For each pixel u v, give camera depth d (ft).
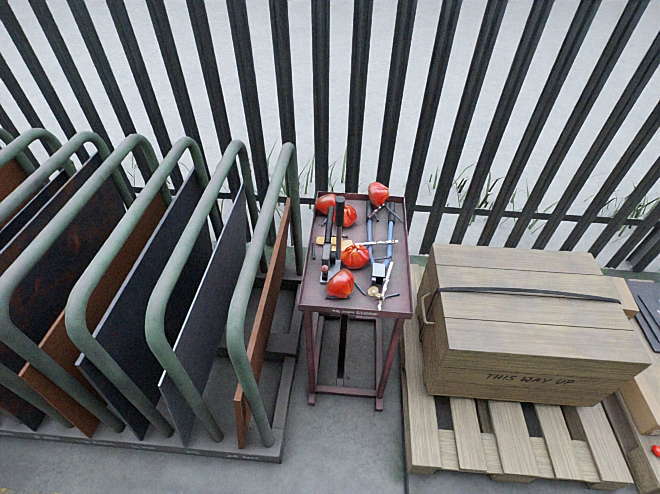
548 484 4.759
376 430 5.180
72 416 4.264
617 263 6.959
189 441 4.748
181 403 4.104
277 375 5.708
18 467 4.807
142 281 4.112
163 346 3.014
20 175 5.458
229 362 5.844
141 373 4.425
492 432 5.127
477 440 4.706
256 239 3.394
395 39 4.536
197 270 5.944
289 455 4.948
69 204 3.695
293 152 4.762
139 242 5.220
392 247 4.244
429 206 6.550
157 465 4.845
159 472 4.791
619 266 7.352
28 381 3.472
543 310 4.430
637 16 4.161
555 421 4.880
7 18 4.749
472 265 4.906
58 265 4.695
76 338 2.986
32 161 6.353
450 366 4.345
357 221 4.540
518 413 4.944
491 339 4.152
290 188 5.252
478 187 6.019
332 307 3.547
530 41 4.428
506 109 5.054
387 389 5.582
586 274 4.836
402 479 4.774
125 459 4.888
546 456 4.644
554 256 5.039
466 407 4.988
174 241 4.846
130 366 4.118
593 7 4.144
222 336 5.791
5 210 3.670
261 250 3.360
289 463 4.883
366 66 4.783
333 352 5.987
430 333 4.973
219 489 4.671
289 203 5.510
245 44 4.723
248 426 4.835
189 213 5.236
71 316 2.928
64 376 3.714
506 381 4.517
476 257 5.006
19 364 4.310
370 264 4.062
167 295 3.013
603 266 7.346
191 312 3.845
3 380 3.802
